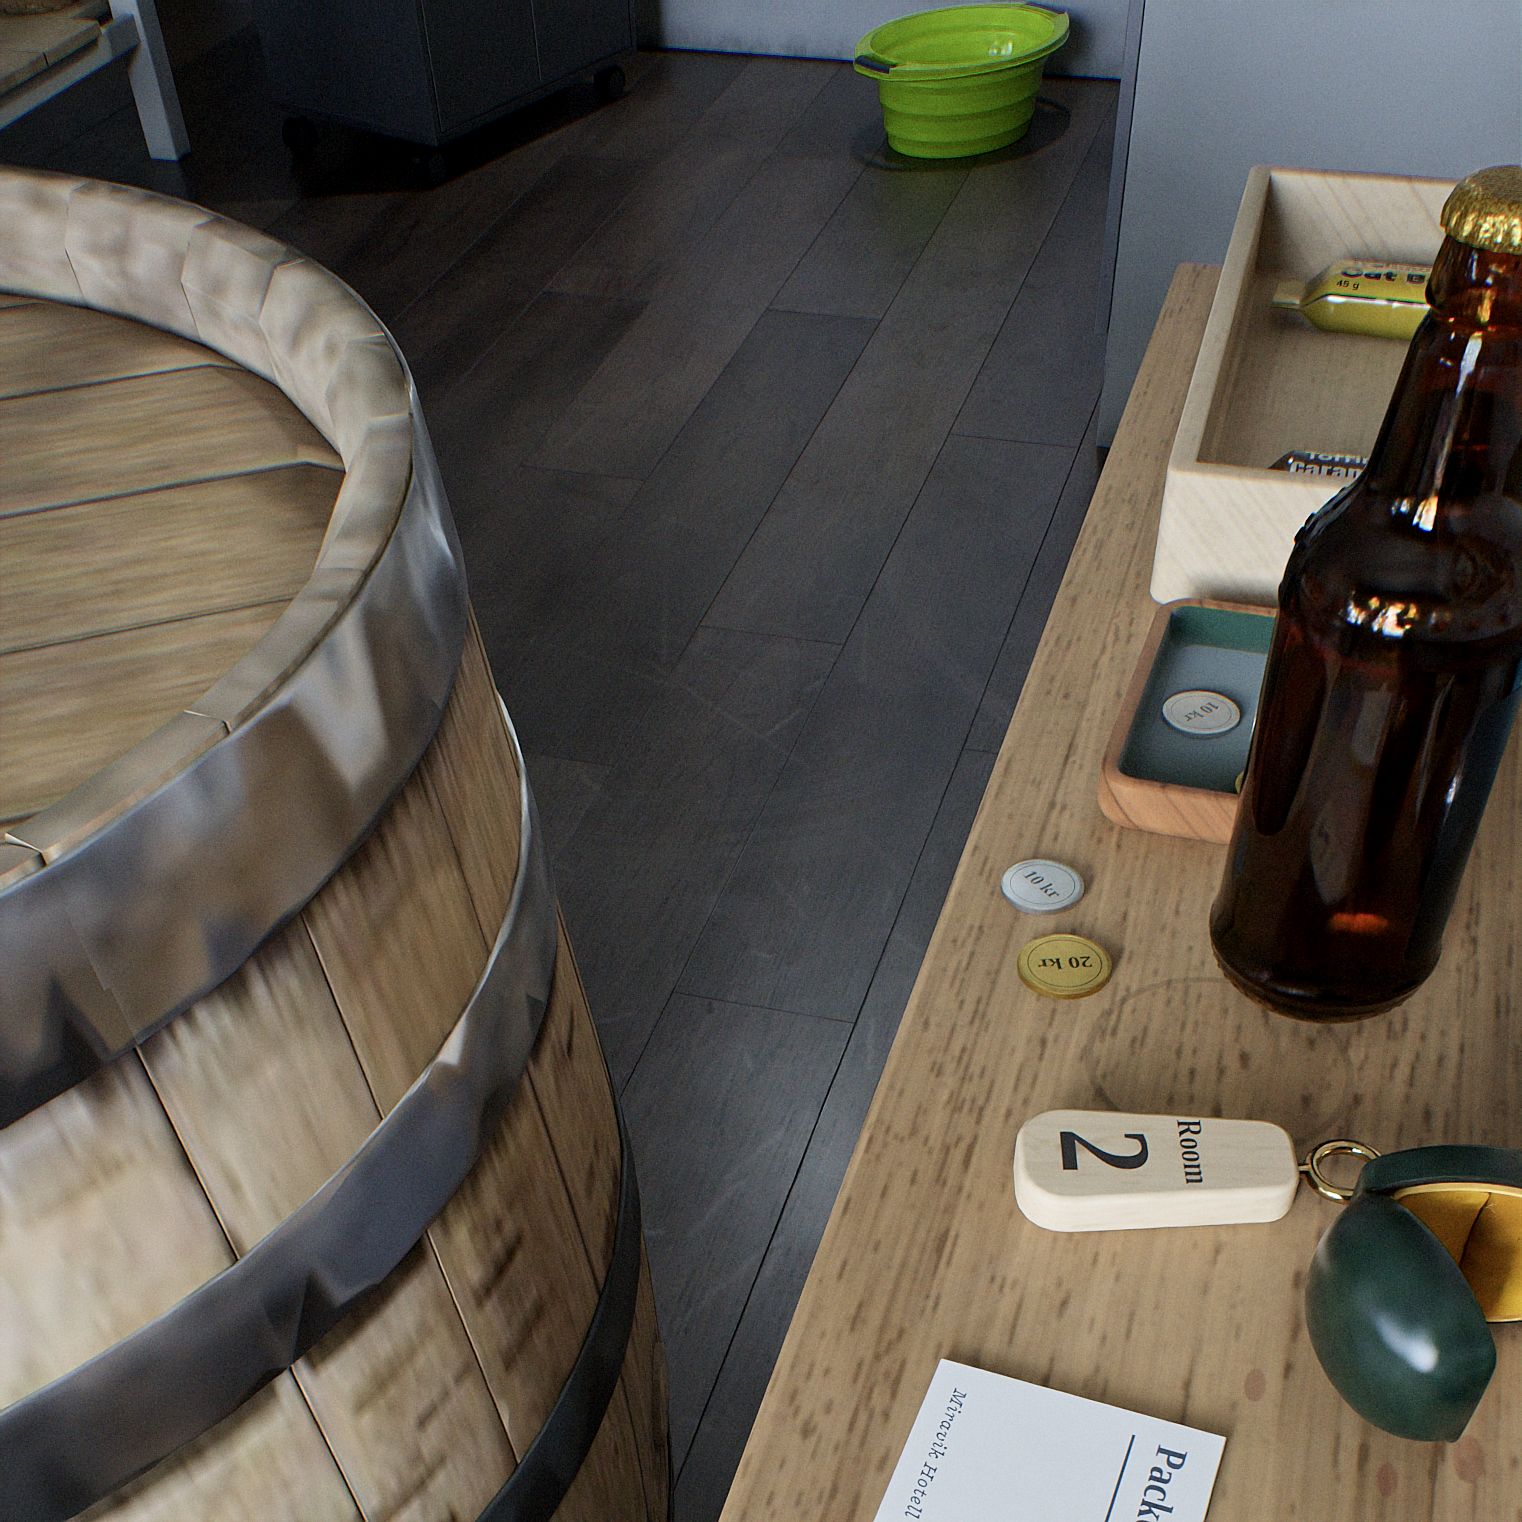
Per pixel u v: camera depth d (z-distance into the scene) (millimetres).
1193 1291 414
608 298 2790
